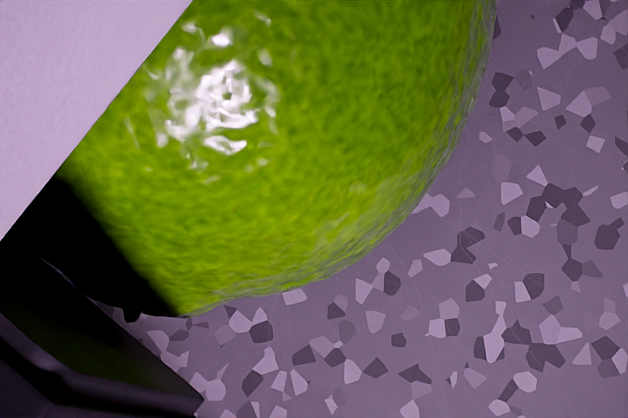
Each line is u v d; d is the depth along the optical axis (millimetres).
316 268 126
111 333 125
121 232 117
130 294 128
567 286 150
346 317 157
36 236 122
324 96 112
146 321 164
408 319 155
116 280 126
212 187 113
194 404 126
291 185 114
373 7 112
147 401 114
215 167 112
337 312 157
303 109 111
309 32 110
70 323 113
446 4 117
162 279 124
